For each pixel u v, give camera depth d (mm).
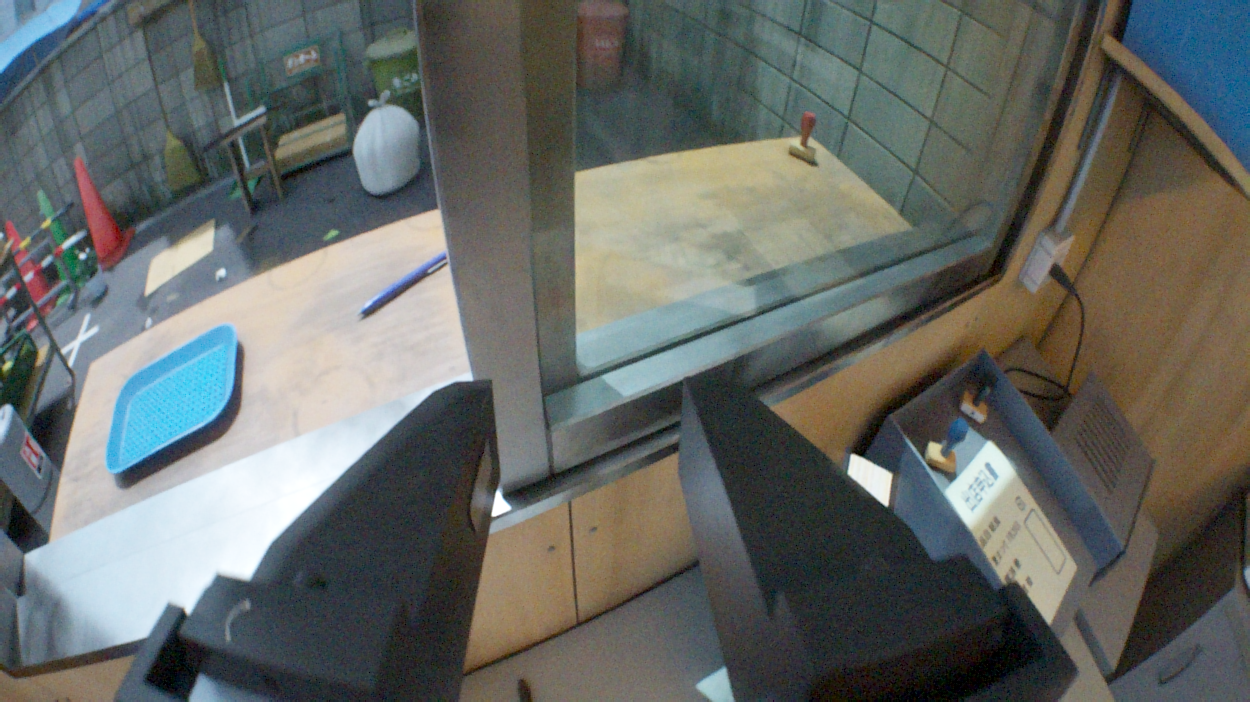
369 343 443
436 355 440
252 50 2222
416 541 74
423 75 134
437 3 121
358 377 418
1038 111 344
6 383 872
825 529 79
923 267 401
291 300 474
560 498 304
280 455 311
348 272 505
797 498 87
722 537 90
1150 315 773
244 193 2120
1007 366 828
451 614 78
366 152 2102
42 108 1243
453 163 157
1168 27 233
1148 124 645
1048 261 537
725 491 88
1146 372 809
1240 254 445
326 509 78
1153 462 558
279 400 393
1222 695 318
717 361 312
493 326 210
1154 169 666
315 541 71
